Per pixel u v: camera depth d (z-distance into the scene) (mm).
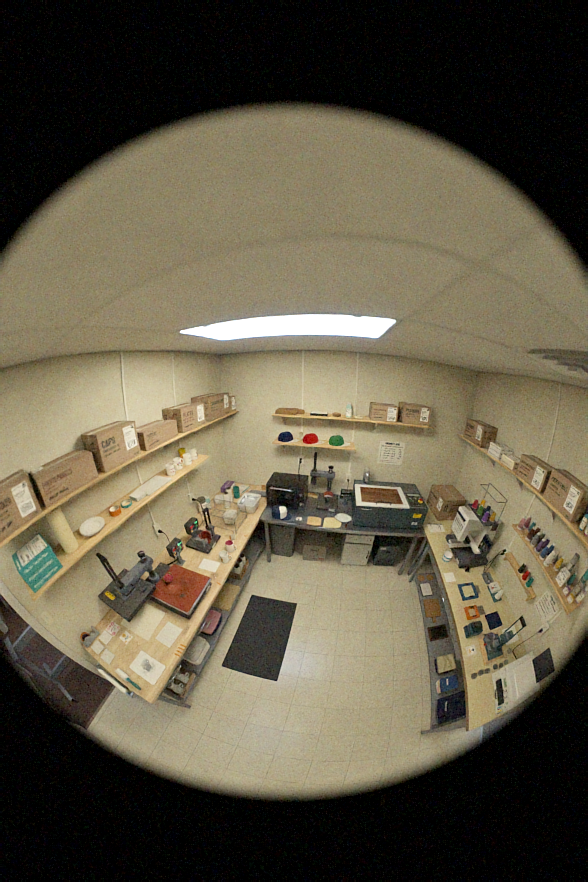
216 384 2693
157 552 1755
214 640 1456
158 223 165
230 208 175
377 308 682
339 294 589
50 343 467
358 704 901
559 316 149
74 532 894
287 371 2559
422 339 1079
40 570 465
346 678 1200
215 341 1557
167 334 1044
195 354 2154
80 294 273
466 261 210
